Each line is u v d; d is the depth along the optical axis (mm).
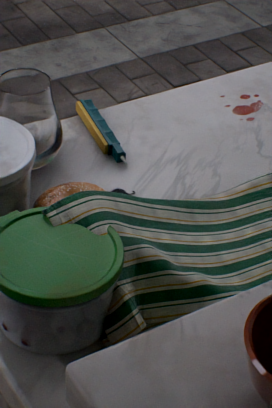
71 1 3121
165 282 781
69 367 586
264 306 567
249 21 3074
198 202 890
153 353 597
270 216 907
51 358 746
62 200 782
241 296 645
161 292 782
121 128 1026
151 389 573
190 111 1062
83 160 973
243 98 1090
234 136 1024
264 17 3104
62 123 1029
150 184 944
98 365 587
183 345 604
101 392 569
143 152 990
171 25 3022
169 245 819
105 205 786
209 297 794
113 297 748
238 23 3058
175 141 1010
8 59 2786
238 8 3150
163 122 1040
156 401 565
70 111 2560
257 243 872
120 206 804
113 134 993
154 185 943
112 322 749
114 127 1027
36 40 2885
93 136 1003
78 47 2870
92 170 959
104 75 2730
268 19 3093
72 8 3077
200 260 828
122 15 3064
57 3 3104
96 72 2742
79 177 948
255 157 993
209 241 858
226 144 1011
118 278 751
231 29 3020
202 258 832
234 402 568
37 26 2975
